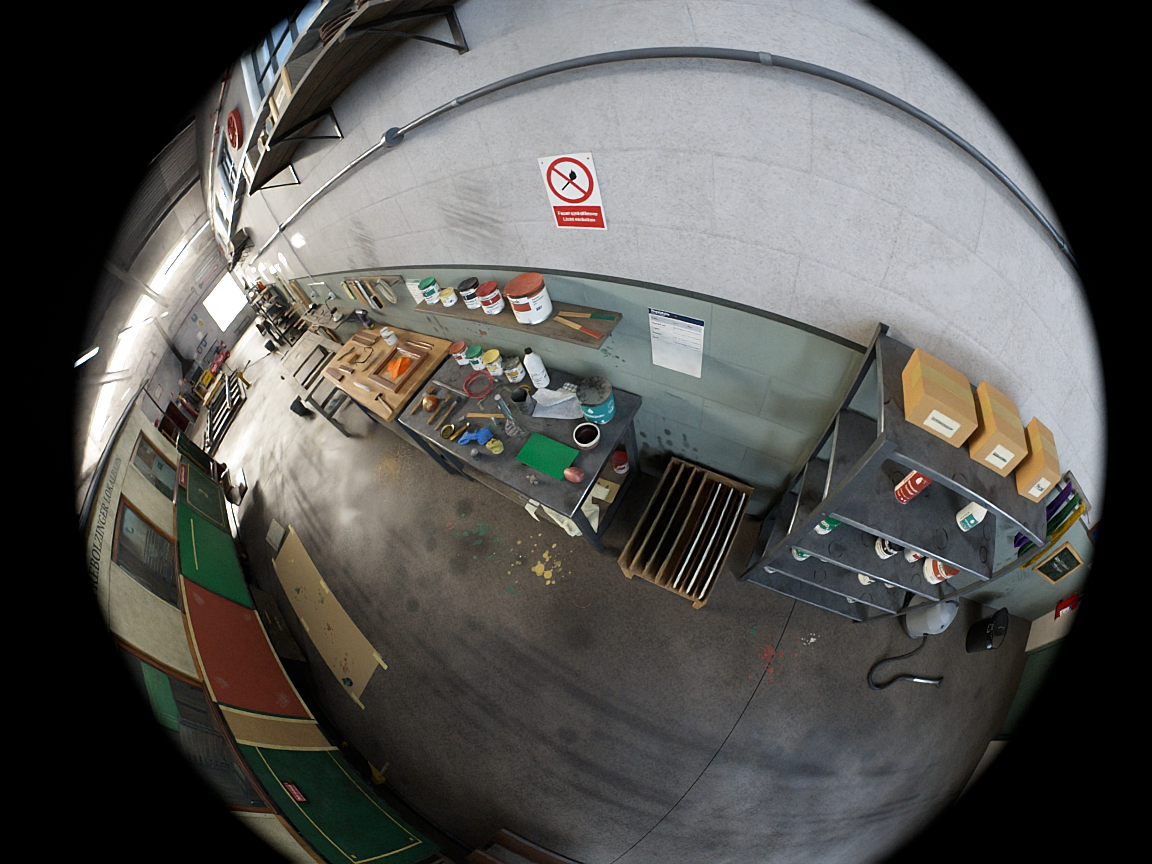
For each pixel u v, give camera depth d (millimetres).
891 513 762
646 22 310
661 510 1767
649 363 1449
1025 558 269
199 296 6191
